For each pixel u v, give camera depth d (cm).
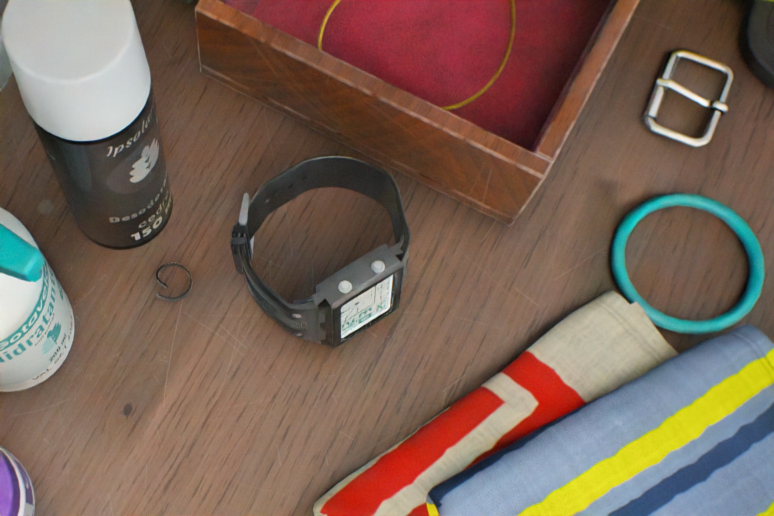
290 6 52.3
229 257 50.1
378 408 48.1
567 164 51.2
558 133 44.9
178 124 52.0
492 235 50.2
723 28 53.0
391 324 49.1
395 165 50.4
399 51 51.5
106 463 47.6
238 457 47.5
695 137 51.5
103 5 35.3
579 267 49.8
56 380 48.6
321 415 48.0
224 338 49.1
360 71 45.8
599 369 47.3
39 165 51.5
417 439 46.3
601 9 52.0
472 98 50.6
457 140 45.2
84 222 47.8
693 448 45.6
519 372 47.1
